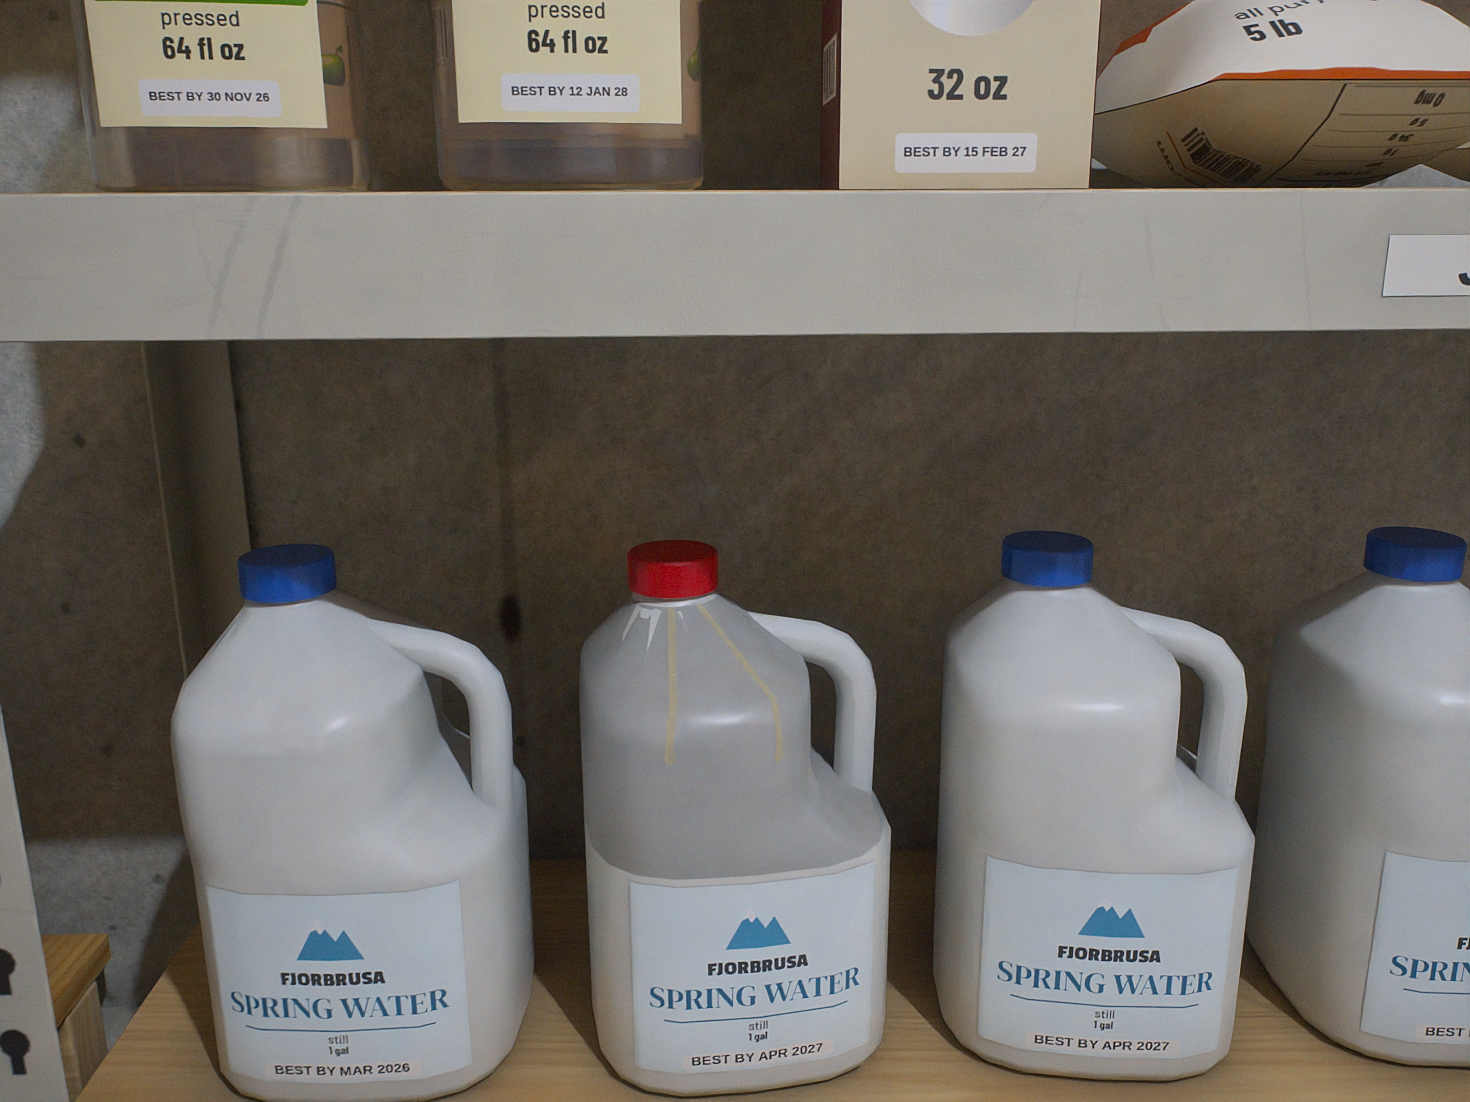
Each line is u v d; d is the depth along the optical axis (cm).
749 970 57.4
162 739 79.5
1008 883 58.4
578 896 77.2
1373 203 45.5
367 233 44.2
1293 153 50.0
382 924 56.1
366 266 44.5
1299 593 80.3
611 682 56.3
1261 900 69.0
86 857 81.4
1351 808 59.9
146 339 44.8
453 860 57.0
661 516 77.1
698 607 58.3
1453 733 56.2
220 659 56.5
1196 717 82.3
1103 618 59.0
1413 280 46.2
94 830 80.9
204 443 73.8
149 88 46.4
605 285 45.0
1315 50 46.7
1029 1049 60.1
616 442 75.7
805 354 74.8
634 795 54.9
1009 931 59.0
